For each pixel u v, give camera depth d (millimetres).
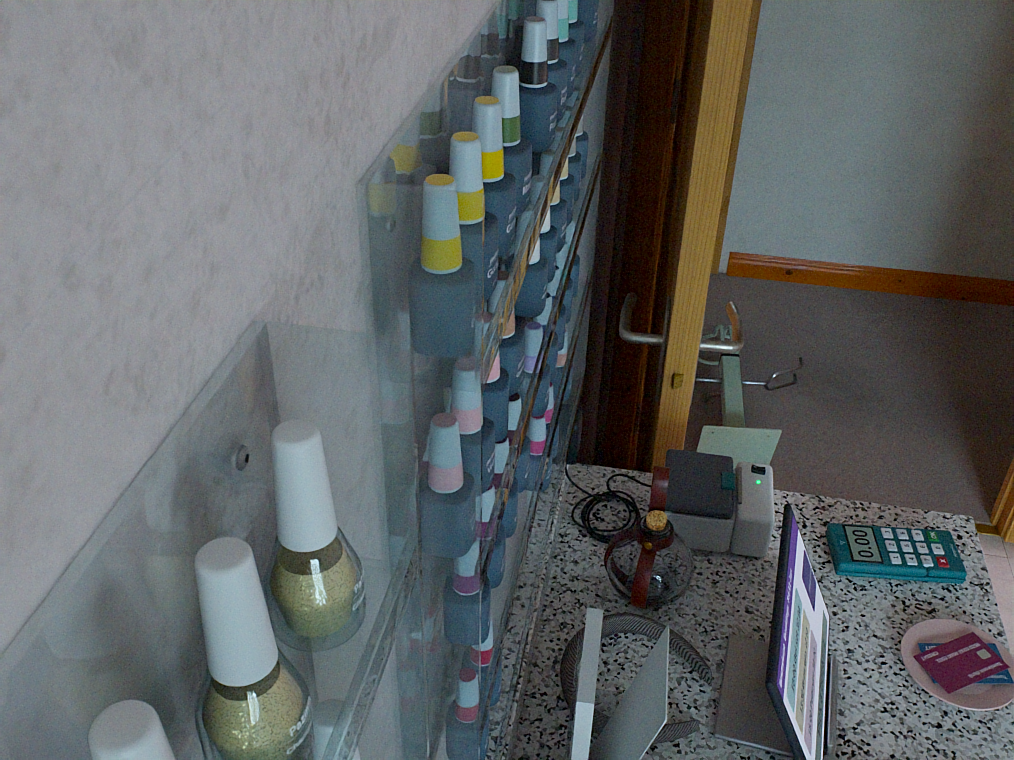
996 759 1012
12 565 201
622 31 1743
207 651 255
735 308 1440
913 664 1097
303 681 277
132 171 228
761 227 3532
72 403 215
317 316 364
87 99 207
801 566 1062
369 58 386
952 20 3045
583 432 2060
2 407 192
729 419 2691
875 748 1020
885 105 3221
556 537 1229
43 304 201
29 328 197
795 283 3603
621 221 2253
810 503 1322
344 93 363
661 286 1837
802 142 3337
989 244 3415
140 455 247
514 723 980
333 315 381
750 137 3359
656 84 2048
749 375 3120
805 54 3178
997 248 3418
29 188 192
